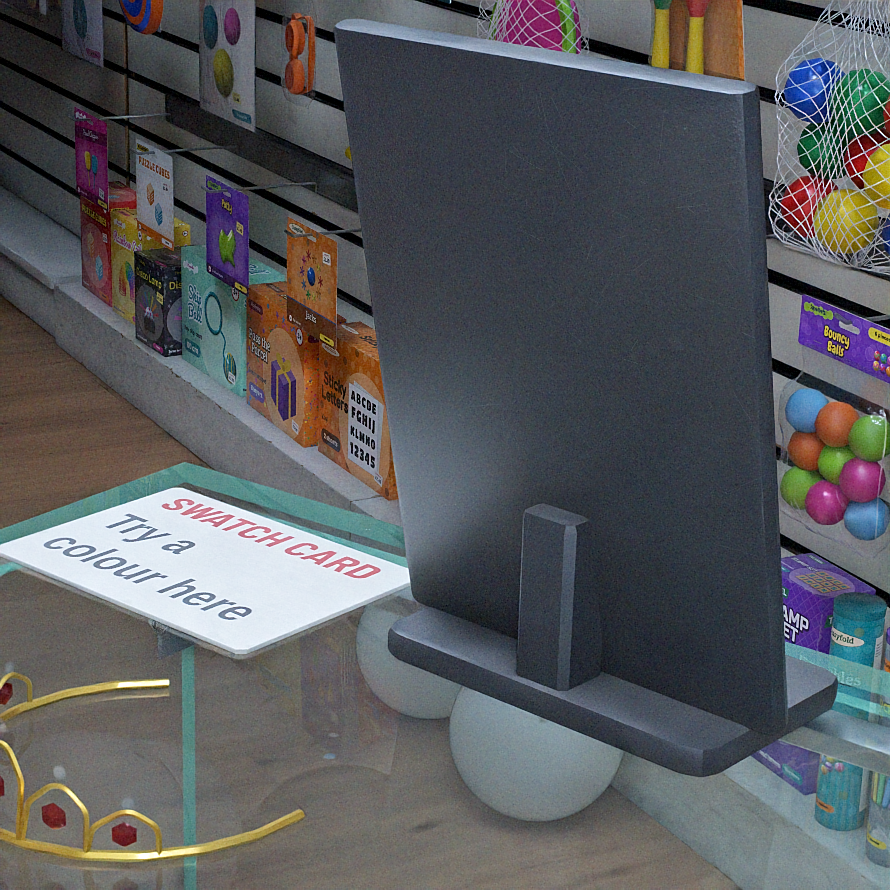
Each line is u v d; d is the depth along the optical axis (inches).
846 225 80.29
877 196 78.06
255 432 137.52
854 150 80.47
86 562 35.68
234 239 136.59
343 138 135.48
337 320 133.19
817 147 82.07
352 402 129.09
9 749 26.99
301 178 141.45
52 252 176.95
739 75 88.55
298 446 135.08
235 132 149.90
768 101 97.27
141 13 141.80
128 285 158.94
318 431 133.89
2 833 27.26
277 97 143.30
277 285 140.29
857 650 88.71
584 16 109.59
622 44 106.93
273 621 33.67
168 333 151.41
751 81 98.20
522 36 101.40
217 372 146.63
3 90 194.47
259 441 137.13
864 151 77.53
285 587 34.93
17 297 179.18
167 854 26.95
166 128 161.27
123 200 161.55
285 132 142.92
